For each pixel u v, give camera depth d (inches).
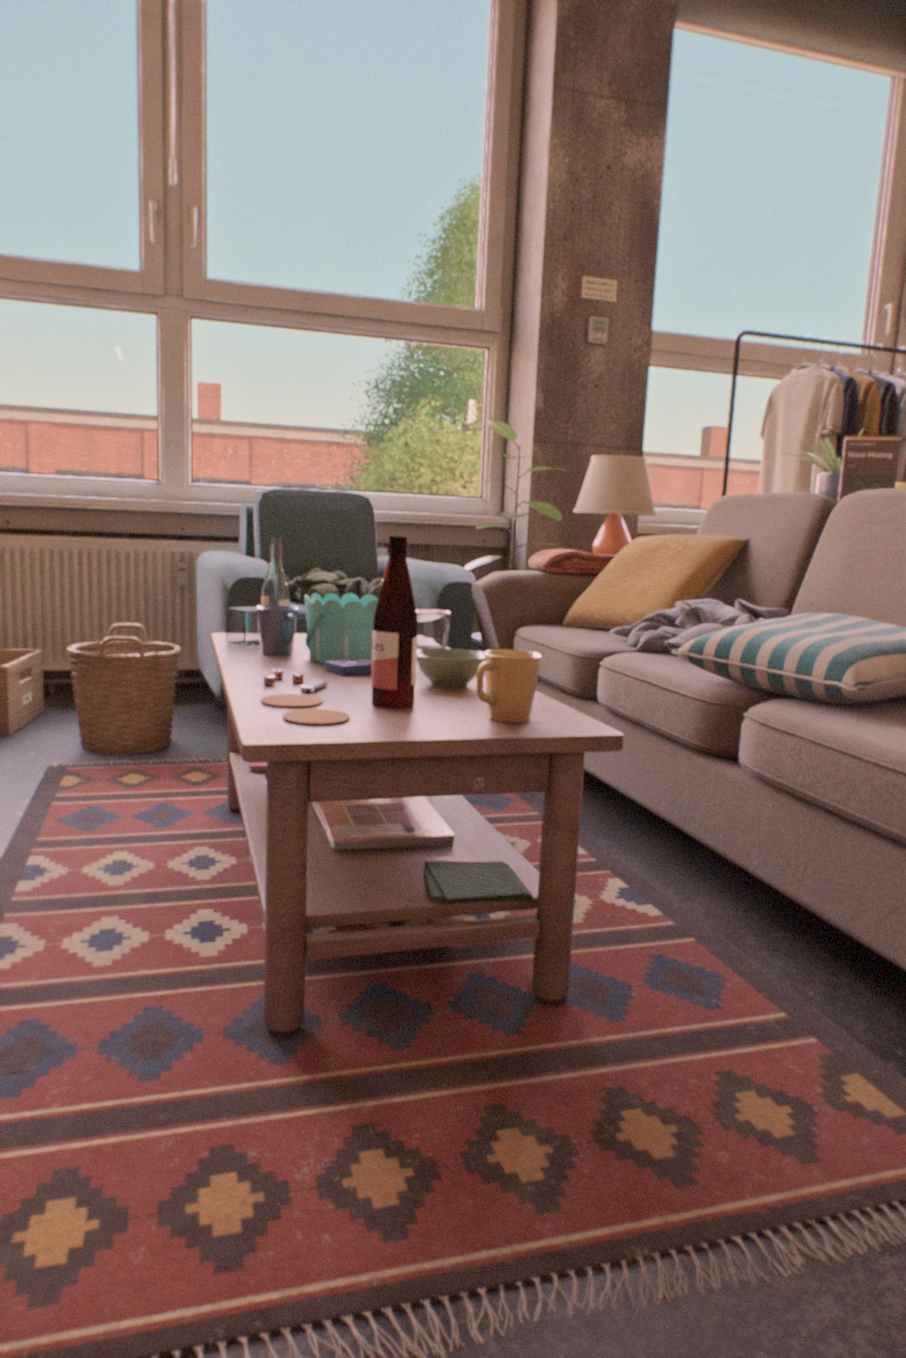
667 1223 36.96
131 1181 37.98
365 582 121.28
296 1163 39.47
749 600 94.39
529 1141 41.55
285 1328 31.43
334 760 47.69
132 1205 36.66
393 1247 35.11
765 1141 42.27
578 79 137.64
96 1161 39.06
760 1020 52.91
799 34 153.13
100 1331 30.96
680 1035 50.94
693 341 163.04
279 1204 37.06
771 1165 40.66
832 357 171.58
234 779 77.77
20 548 131.93
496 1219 36.77
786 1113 44.41
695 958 60.35
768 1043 50.53
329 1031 49.80
